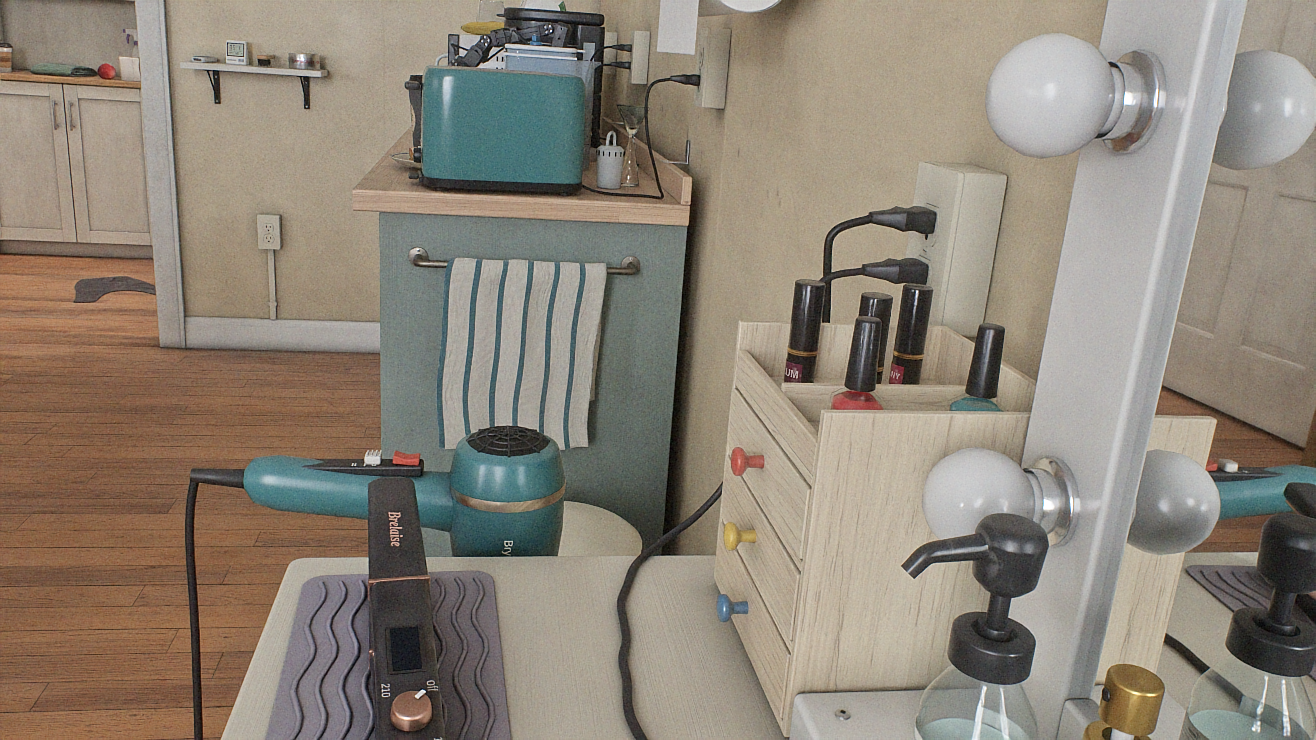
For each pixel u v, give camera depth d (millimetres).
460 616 659
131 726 1682
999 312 721
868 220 741
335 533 2370
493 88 1599
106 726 1678
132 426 2893
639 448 1810
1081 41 409
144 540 2276
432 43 3441
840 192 1054
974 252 725
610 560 750
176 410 3033
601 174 1796
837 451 515
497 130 1619
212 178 3467
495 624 653
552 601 689
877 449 518
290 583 687
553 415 1706
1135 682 336
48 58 4802
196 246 3524
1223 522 384
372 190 1604
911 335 654
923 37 859
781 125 1274
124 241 4772
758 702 598
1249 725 369
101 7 4771
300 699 567
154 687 1784
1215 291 391
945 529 464
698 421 1720
